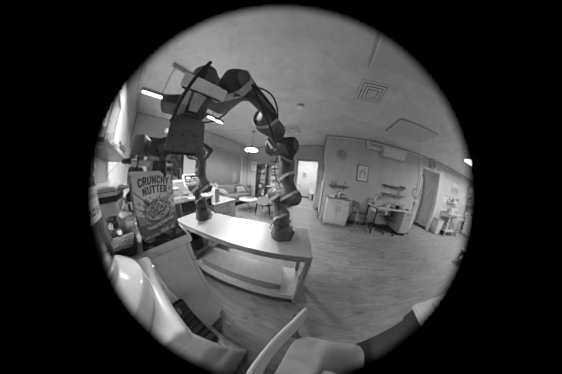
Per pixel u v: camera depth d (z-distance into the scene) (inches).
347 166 97.72
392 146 71.54
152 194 9.20
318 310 22.01
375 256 46.08
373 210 81.90
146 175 7.80
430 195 58.20
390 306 13.17
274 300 26.81
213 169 122.53
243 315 19.04
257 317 19.25
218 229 27.92
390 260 38.32
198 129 7.11
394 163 74.17
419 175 59.06
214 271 30.45
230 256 37.48
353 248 58.78
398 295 15.52
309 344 6.26
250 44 13.44
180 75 16.96
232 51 15.18
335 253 55.66
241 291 28.64
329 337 11.29
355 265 42.67
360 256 49.35
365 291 25.17
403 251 41.49
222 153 131.56
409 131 36.44
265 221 100.67
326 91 39.17
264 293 26.10
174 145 5.65
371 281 29.25
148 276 3.22
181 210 32.04
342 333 11.44
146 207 8.08
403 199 73.90
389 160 76.44
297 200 23.27
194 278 12.61
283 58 21.53
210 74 4.98
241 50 15.65
